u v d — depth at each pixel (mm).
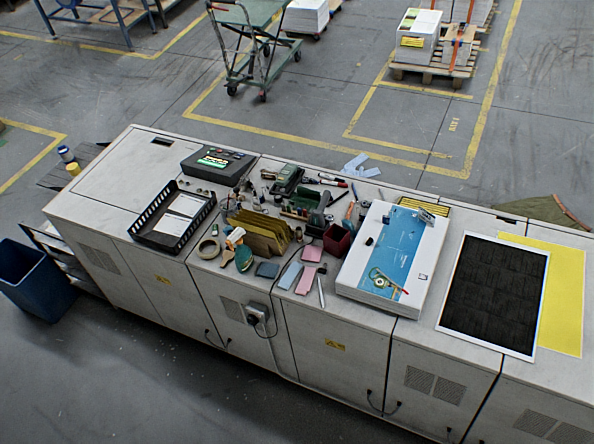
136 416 2544
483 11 4599
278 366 2417
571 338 1579
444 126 3933
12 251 2974
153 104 4587
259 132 4120
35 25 6139
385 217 1861
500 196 3352
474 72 4422
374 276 1731
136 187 2307
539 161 3550
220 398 2568
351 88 4439
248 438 2412
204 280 2023
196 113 4411
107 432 2500
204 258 1959
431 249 1783
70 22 6088
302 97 4417
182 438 2443
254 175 2282
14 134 4480
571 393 1460
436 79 4405
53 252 2867
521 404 1623
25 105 4815
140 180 2339
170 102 4581
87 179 2385
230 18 4041
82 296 3119
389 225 1885
